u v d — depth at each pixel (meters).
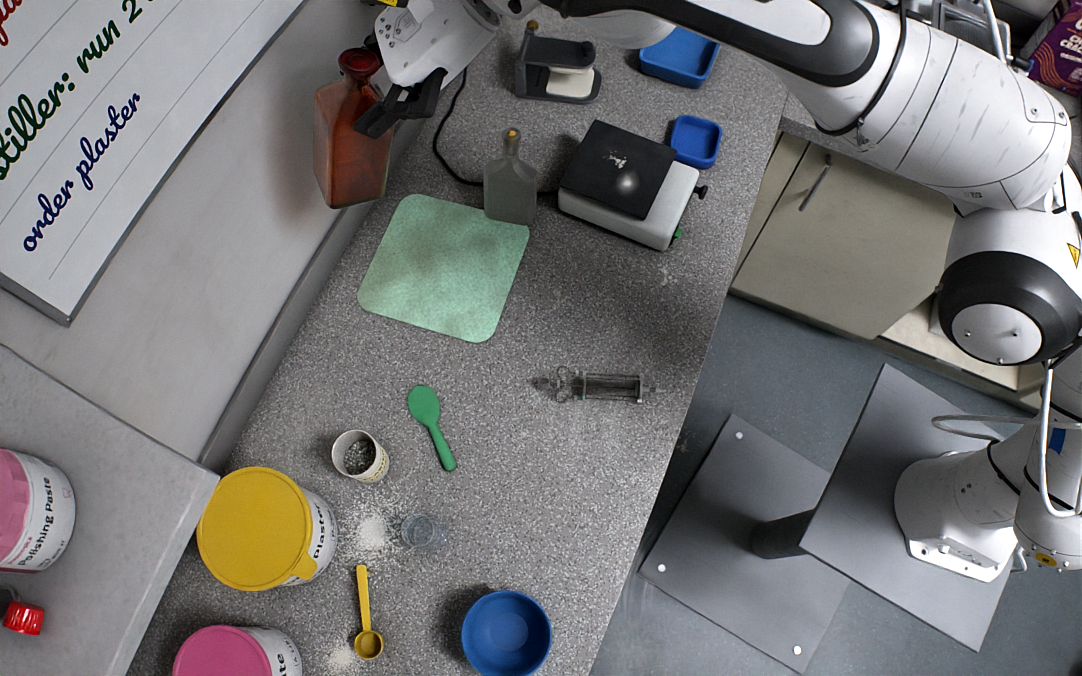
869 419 0.957
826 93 0.403
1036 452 0.573
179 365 0.722
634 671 1.567
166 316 0.672
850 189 1.275
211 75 0.589
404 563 0.831
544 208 1.043
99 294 0.563
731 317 1.953
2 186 0.412
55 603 0.346
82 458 0.384
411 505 0.861
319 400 0.916
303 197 0.859
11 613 0.321
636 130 1.107
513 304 0.977
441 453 0.878
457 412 0.913
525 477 0.878
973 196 0.418
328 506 0.851
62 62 0.423
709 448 1.798
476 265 0.998
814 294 1.680
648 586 1.653
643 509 0.863
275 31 0.653
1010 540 0.805
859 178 1.235
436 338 0.955
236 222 0.737
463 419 0.909
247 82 0.660
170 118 0.560
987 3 0.434
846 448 0.941
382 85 0.943
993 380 1.703
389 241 1.014
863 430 0.950
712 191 1.061
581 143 0.991
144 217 0.588
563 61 1.065
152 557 0.361
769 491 1.738
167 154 0.574
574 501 0.867
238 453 0.883
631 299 0.983
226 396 0.843
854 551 0.880
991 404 1.848
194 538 0.833
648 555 1.672
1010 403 1.848
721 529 1.698
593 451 0.893
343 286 0.987
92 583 0.353
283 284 0.890
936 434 0.947
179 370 0.725
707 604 1.622
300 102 0.768
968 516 0.755
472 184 1.055
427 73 0.562
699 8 0.390
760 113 1.129
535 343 0.954
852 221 1.359
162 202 0.606
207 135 0.633
